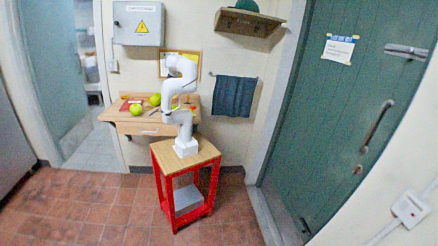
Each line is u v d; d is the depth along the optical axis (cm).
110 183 150.8
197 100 136.9
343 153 75.3
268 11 114.0
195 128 123.5
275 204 138.8
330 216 74.3
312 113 100.9
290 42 109.2
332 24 80.2
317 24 92.4
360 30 63.1
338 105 79.9
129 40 98.3
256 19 104.7
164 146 103.2
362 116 65.3
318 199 89.4
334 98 82.7
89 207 121.9
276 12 115.0
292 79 117.5
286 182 125.8
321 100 92.9
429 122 30.1
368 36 59.4
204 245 113.6
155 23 96.4
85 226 106.3
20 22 87.6
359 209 49.8
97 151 188.7
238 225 132.5
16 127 109.0
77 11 253.2
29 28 96.2
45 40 118.0
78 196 128.2
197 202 125.0
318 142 94.4
